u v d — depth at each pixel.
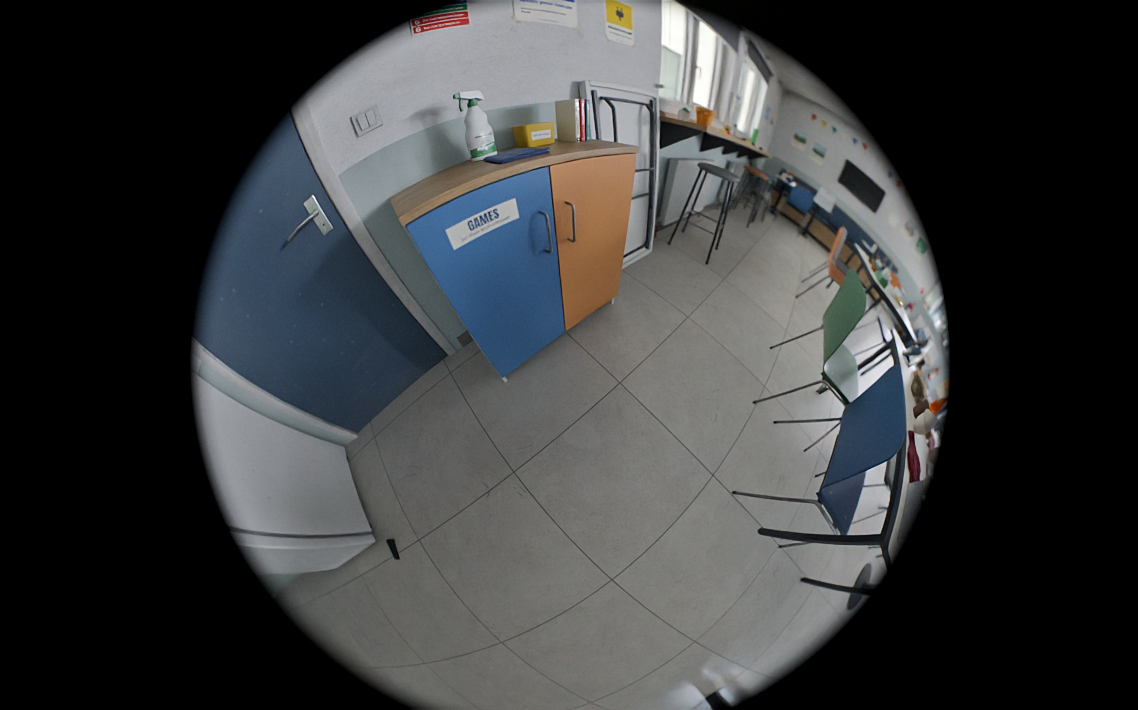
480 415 1.042
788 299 1.368
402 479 0.876
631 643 0.466
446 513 0.810
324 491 0.558
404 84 0.186
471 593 0.617
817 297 1.406
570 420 1.016
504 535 0.772
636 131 0.779
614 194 0.671
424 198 0.351
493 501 0.847
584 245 0.784
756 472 0.811
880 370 0.926
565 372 1.133
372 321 0.728
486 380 1.131
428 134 0.391
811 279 1.550
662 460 0.902
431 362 1.143
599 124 0.650
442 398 1.090
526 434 0.992
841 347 0.625
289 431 0.515
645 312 1.299
